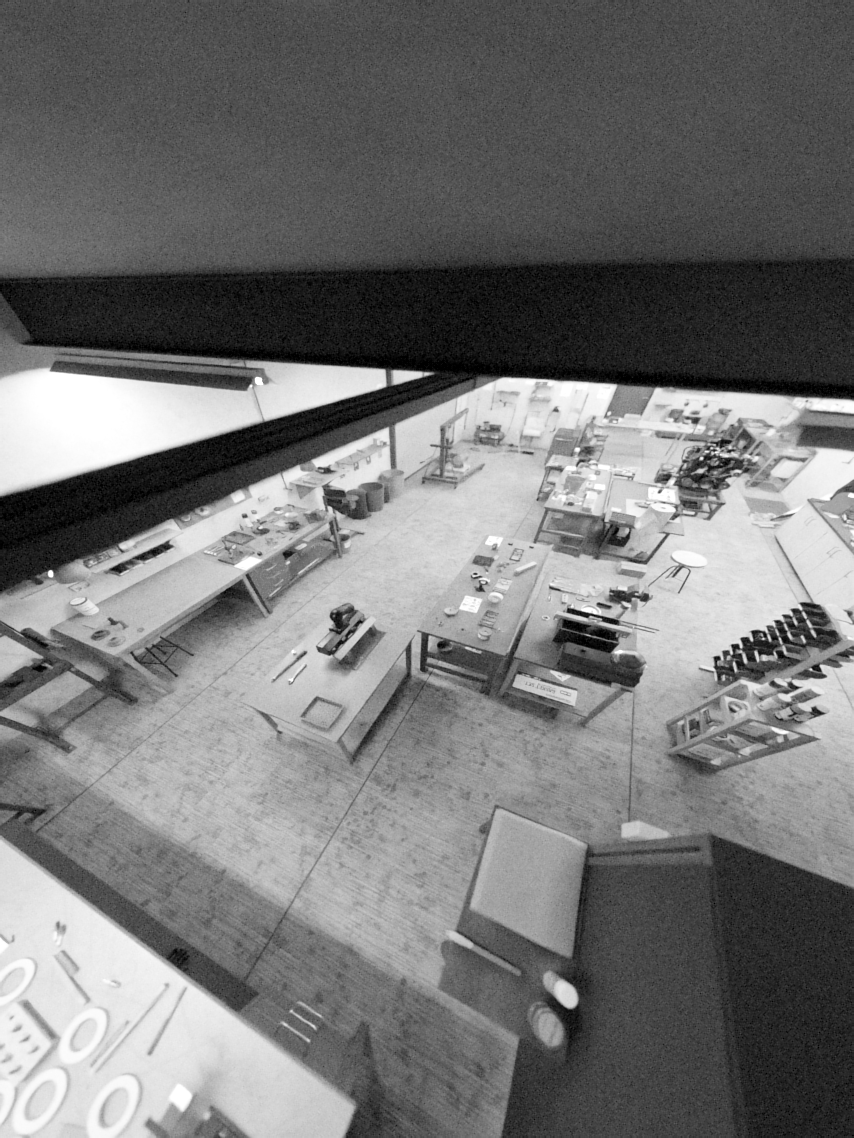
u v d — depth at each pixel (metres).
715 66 0.196
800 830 2.442
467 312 1.254
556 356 1.253
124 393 2.676
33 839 2.214
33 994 1.321
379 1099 1.590
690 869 1.098
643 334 1.125
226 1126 1.104
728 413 9.671
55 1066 1.196
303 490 4.713
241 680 3.374
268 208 0.484
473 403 9.031
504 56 0.190
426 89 0.220
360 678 2.523
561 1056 1.275
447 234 0.631
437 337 1.347
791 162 0.316
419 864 2.268
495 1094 1.604
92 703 3.161
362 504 5.773
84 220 0.567
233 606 4.211
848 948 0.900
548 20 0.166
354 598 4.354
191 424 3.202
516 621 2.945
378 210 0.486
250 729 2.982
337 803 2.543
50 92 0.228
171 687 3.303
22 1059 1.180
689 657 3.665
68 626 2.840
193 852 2.304
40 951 1.409
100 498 0.553
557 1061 1.339
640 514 4.731
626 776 2.714
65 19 0.170
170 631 3.837
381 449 5.763
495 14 0.164
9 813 2.469
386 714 3.108
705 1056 0.819
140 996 1.320
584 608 3.064
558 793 2.612
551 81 0.210
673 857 1.387
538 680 3.199
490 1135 1.524
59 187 0.411
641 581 4.698
